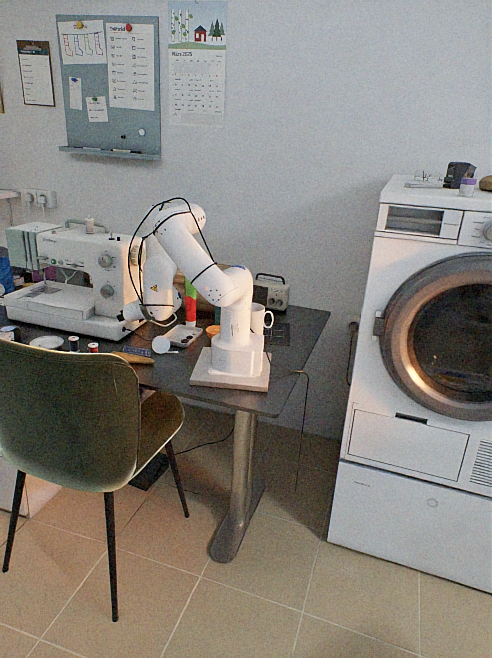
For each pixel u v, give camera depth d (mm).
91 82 2045
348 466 1566
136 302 1339
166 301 1259
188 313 1582
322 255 1995
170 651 1347
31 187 2338
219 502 1866
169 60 1918
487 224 1190
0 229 2487
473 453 1414
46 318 1509
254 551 1665
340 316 2062
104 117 2079
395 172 1799
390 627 1447
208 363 1332
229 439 2237
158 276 1233
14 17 2070
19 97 2192
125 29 1924
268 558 1642
